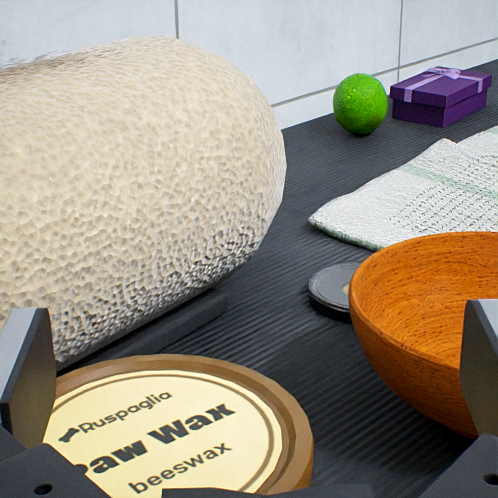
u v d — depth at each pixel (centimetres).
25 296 33.8
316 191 62.1
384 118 72.1
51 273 34.6
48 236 34.4
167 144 39.3
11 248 33.3
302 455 26.8
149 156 38.5
